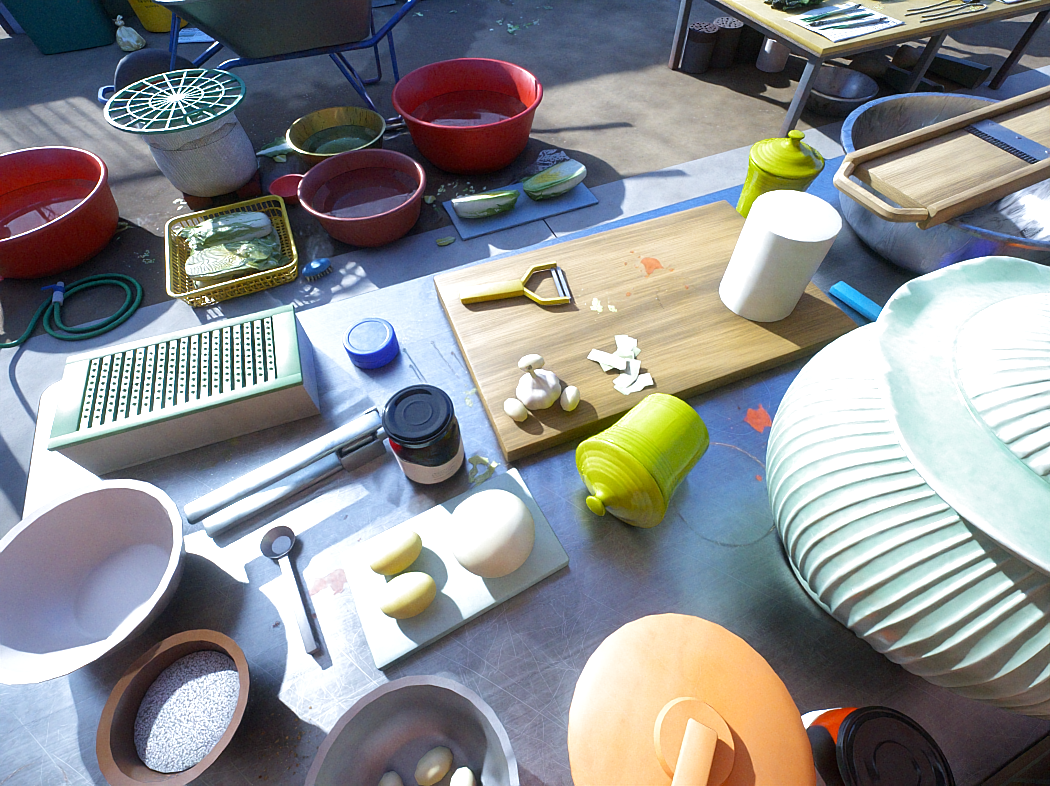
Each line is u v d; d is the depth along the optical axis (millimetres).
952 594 248
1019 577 236
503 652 392
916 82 2303
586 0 3343
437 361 560
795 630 400
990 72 2565
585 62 2798
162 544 436
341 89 2624
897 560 263
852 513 280
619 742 280
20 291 1752
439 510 445
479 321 563
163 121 1708
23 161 1890
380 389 538
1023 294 299
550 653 391
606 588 419
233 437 503
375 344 542
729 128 2381
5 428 1421
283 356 490
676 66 2729
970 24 2174
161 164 1852
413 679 337
